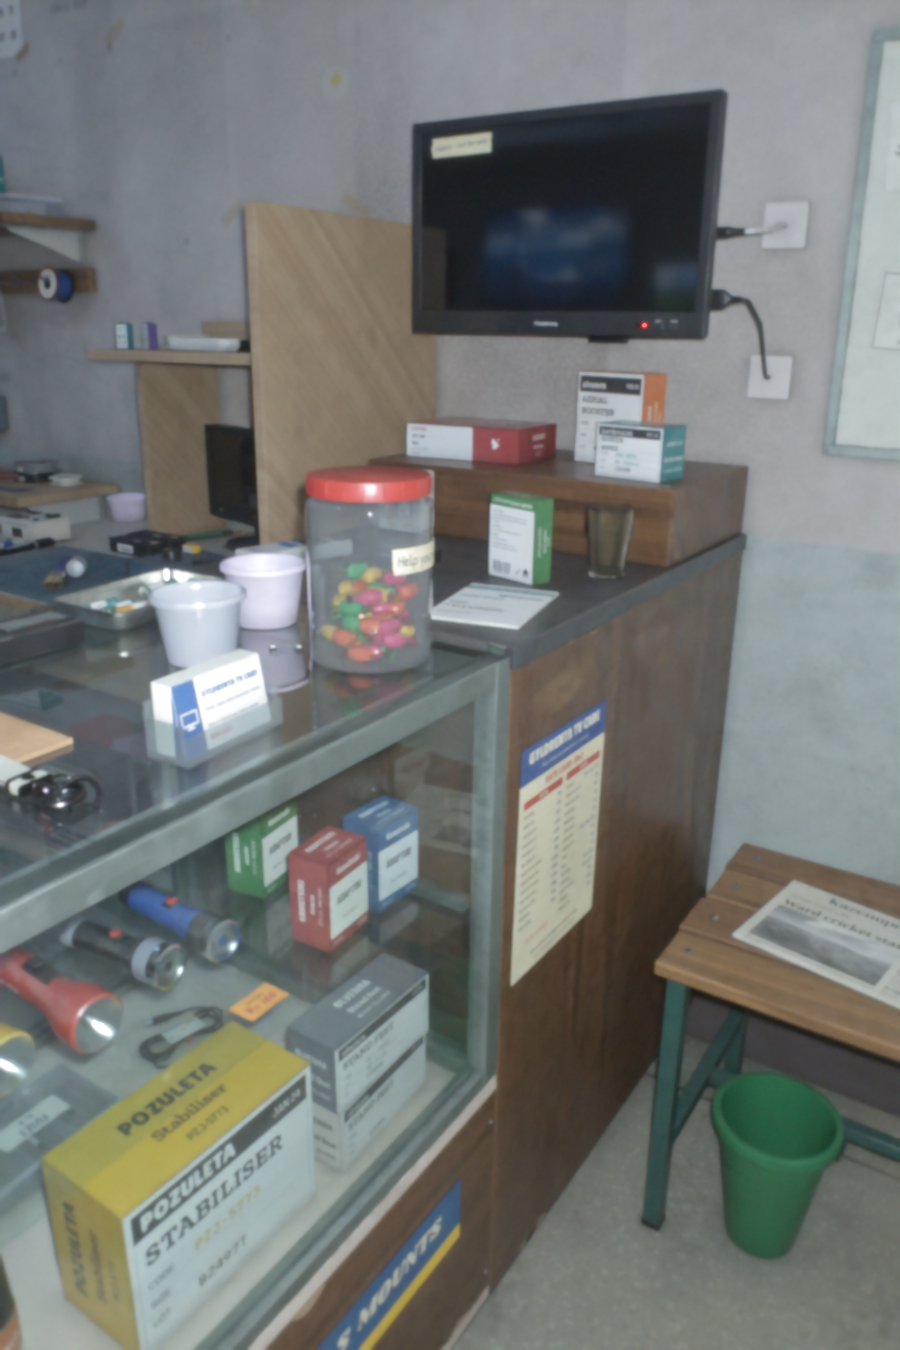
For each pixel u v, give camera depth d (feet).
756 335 4.661
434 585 3.838
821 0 4.151
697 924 4.460
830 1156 4.158
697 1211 4.707
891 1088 5.266
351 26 5.406
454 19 5.071
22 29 6.809
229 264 6.323
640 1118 5.272
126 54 6.347
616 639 3.809
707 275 4.033
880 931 4.383
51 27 6.652
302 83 5.674
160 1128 2.700
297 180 5.868
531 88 4.945
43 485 7.372
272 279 4.463
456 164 4.523
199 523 6.681
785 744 5.104
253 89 5.872
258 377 4.530
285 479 4.779
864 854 5.021
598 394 4.689
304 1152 3.021
